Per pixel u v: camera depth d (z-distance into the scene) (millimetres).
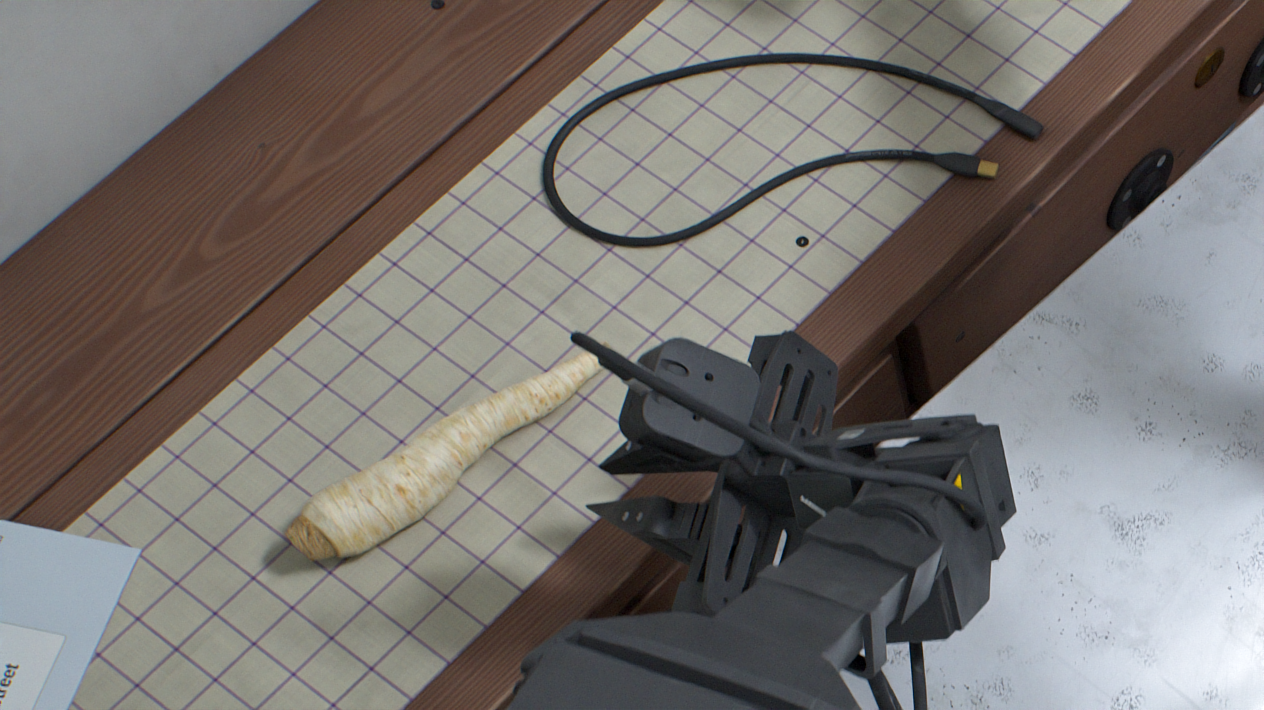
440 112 1223
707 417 815
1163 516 1102
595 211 1197
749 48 1239
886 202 1200
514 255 1186
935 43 1241
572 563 1116
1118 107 1246
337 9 1250
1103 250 1162
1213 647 1075
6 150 1137
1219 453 1116
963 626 844
